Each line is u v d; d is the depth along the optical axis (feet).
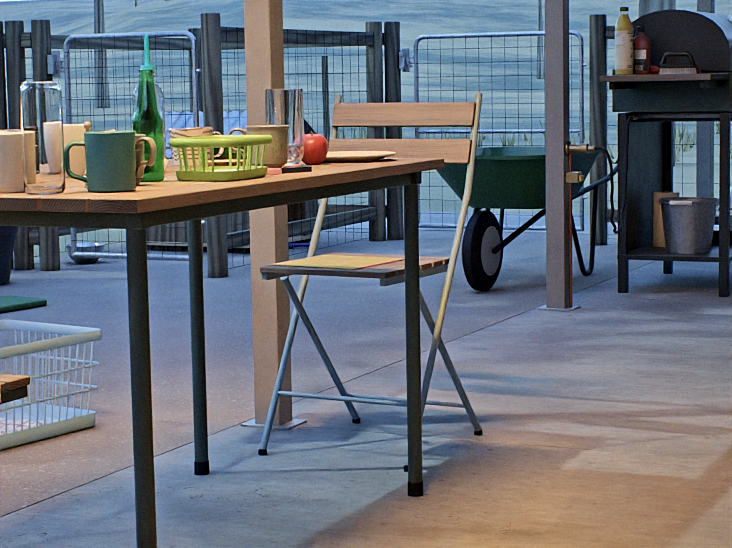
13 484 12.459
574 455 13.051
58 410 14.752
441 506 11.580
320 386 16.189
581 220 29.118
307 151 11.046
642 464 12.710
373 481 12.332
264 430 13.312
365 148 13.804
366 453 13.255
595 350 17.973
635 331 19.239
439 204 39.647
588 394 15.519
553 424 14.220
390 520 11.240
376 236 30.373
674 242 22.554
